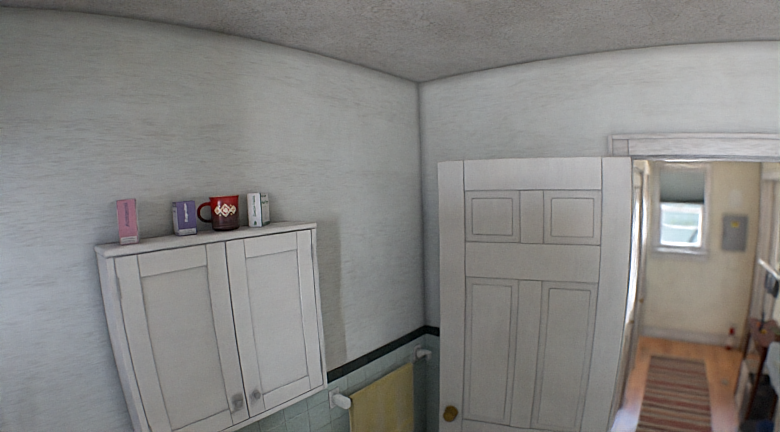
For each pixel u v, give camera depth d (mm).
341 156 1481
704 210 3770
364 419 1536
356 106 1523
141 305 790
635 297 2763
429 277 1945
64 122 741
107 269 728
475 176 1474
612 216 1272
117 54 819
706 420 2434
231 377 982
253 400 1037
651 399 2930
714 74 1010
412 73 1655
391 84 1680
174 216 941
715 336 3725
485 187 1463
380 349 1717
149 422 796
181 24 935
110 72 814
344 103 1472
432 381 2006
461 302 1568
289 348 1141
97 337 837
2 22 570
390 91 1677
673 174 3946
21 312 683
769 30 781
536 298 1433
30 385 689
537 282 1424
